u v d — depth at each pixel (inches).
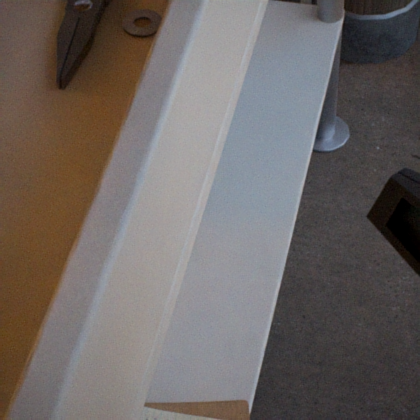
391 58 79.28
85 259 17.97
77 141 25.73
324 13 66.27
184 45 21.24
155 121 19.94
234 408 49.84
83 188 24.79
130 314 19.62
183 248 23.65
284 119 61.64
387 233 15.96
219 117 25.24
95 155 25.42
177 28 21.55
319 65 64.36
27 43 27.99
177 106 20.82
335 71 69.83
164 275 21.94
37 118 26.26
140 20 28.41
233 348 52.07
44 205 24.50
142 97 20.35
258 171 59.21
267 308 53.47
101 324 17.78
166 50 21.15
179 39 21.34
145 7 28.74
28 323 22.49
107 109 26.38
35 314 22.63
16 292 23.00
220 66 24.44
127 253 18.74
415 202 15.62
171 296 22.96
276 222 56.90
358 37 77.37
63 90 26.85
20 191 24.79
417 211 15.92
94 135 25.84
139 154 19.43
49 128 26.03
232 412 49.71
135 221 18.96
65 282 17.69
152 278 20.92
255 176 58.99
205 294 54.13
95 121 26.13
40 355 16.82
